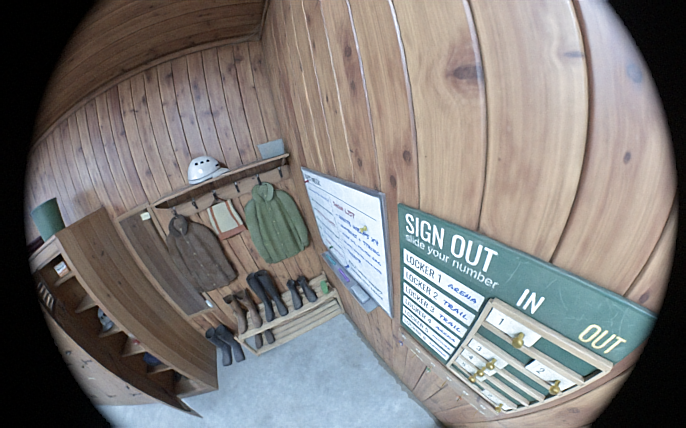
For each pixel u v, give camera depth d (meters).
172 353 0.778
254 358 1.379
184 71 0.793
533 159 0.145
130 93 0.588
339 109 0.478
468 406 0.363
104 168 0.597
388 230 0.484
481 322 0.253
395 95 0.295
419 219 0.350
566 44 0.058
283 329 1.673
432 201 0.319
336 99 0.470
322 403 0.973
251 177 1.318
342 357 1.387
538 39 0.080
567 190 0.117
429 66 0.212
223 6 0.527
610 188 0.068
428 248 0.353
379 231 0.516
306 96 0.645
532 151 0.143
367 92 0.354
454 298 0.323
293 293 1.647
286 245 1.566
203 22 0.573
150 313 0.796
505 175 0.185
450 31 0.157
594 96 0.059
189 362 0.895
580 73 0.061
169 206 1.010
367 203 0.519
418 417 0.754
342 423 0.800
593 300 0.082
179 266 1.068
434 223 0.317
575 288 0.107
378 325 0.946
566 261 0.127
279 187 1.488
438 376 0.468
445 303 0.353
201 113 0.982
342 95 0.438
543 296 0.151
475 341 0.278
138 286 0.798
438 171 0.284
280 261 1.676
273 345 1.483
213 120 1.051
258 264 1.557
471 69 0.165
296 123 0.886
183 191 0.888
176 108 0.859
